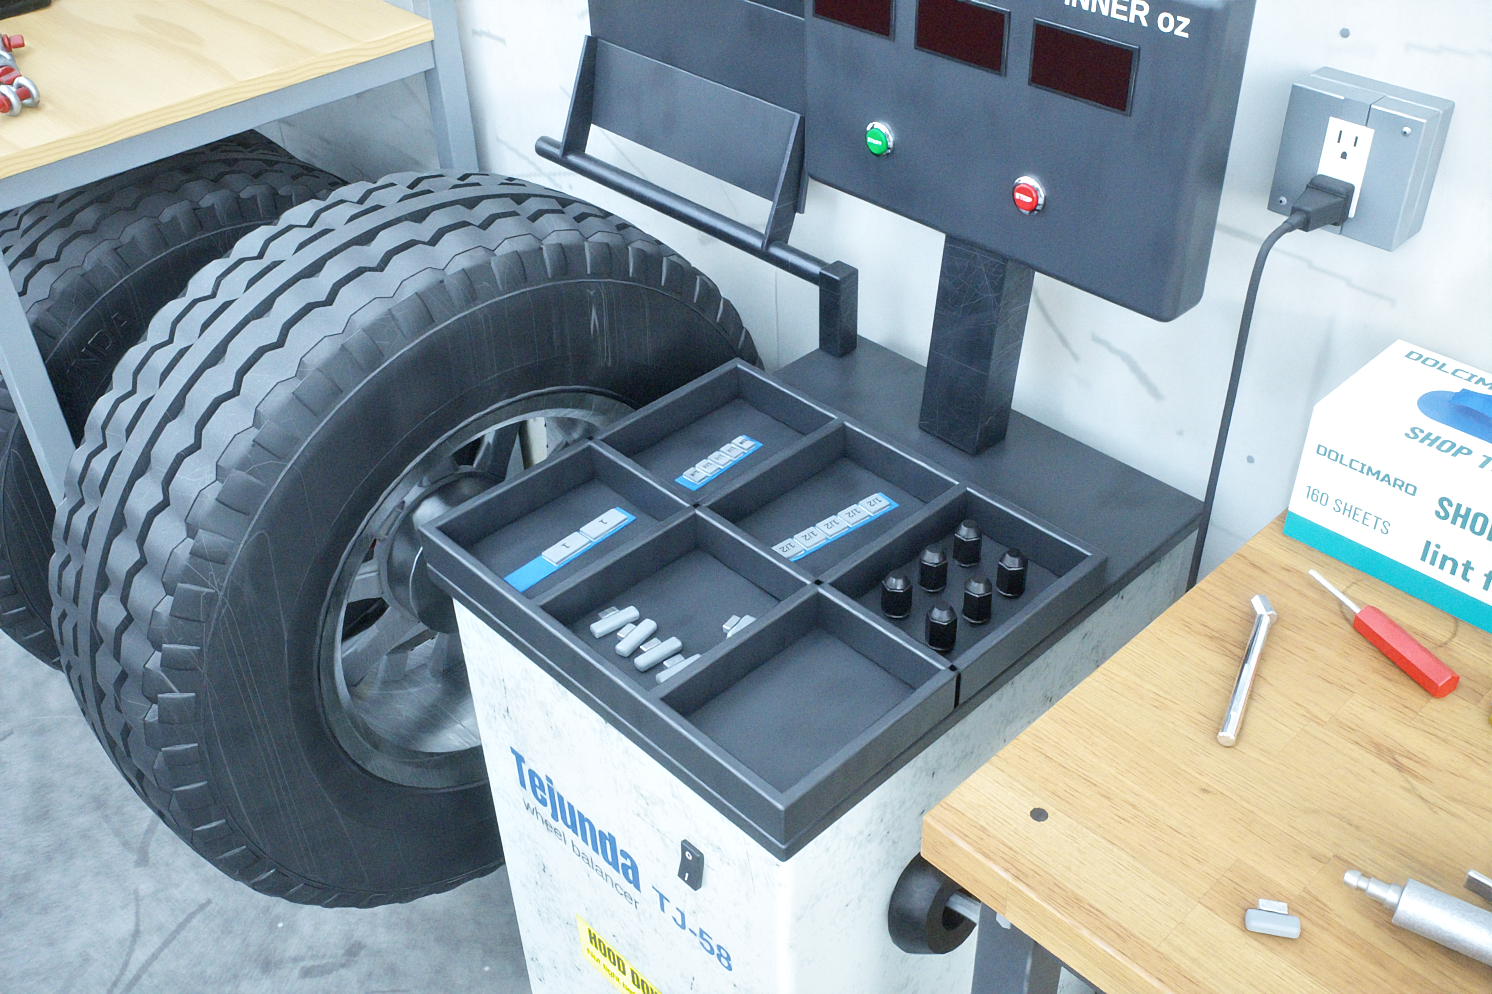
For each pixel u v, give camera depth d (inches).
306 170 79.69
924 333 61.17
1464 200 41.98
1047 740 38.14
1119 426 55.51
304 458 48.89
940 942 47.08
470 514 49.57
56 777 85.53
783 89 58.36
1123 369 54.12
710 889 45.25
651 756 43.12
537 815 53.67
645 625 46.27
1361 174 42.00
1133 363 53.65
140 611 49.08
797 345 67.86
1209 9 38.69
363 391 49.44
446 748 62.44
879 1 46.83
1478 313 43.17
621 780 46.56
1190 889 34.26
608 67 65.81
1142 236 43.50
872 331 63.54
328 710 55.38
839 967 46.48
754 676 44.81
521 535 50.66
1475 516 39.53
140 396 50.79
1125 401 54.74
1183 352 51.75
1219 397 51.47
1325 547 43.64
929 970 52.10
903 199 50.14
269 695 52.25
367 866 59.83
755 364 64.44
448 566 48.21
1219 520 53.96
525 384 54.98
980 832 35.79
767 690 44.31
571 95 72.24
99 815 83.12
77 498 52.42
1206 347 50.93
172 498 48.57
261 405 48.21
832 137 51.34
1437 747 37.55
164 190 72.79
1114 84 41.74
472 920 76.69
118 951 75.74
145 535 49.27
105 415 51.74
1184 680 39.74
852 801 41.23
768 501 51.60
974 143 46.69
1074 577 45.66
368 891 60.65
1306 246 46.35
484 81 77.52
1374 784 36.63
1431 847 35.02
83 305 69.45
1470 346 43.80
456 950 75.24
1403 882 34.24
